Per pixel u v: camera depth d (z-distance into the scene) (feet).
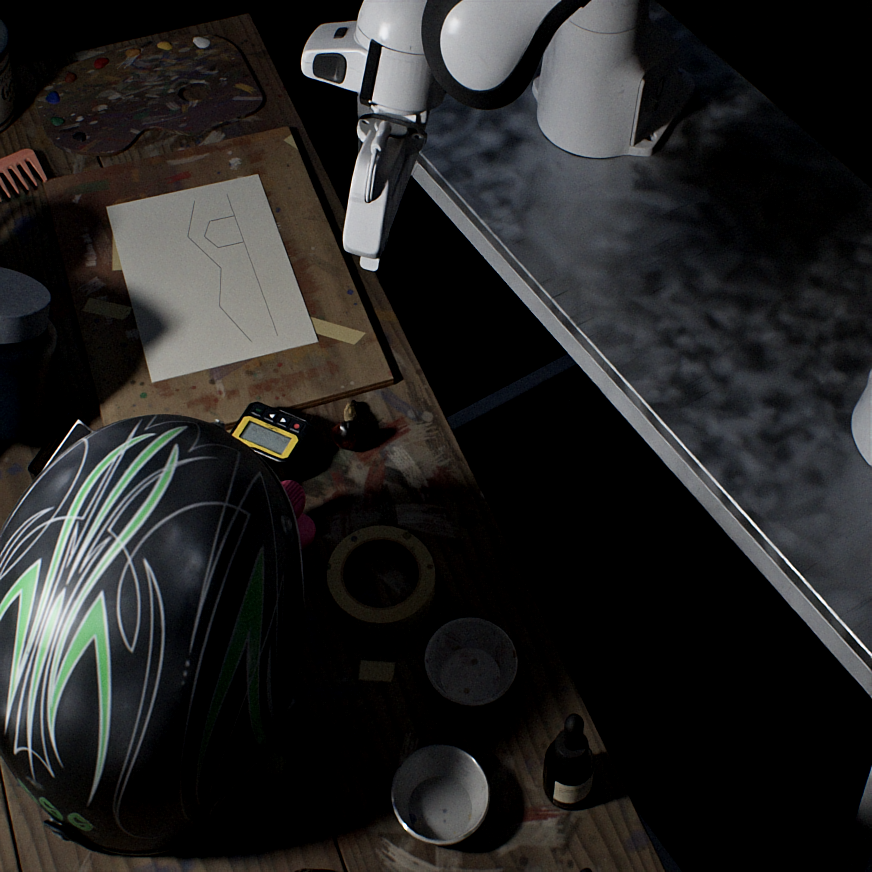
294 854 4.252
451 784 4.383
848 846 5.292
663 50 6.375
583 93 6.237
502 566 4.898
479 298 9.462
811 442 5.401
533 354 9.172
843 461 5.350
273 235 5.800
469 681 4.602
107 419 5.199
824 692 7.736
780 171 6.338
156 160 6.064
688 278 5.914
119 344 5.423
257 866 4.227
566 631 7.924
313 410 5.295
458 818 4.317
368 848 4.270
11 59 8.832
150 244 5.749
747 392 5.544
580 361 5.794
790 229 6.112
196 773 3.918
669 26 6.965
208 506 3.897
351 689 4.593
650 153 6.370
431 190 6.376
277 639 4.007
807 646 7.909
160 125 6.225
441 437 5.234
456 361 9.117
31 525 3.892
